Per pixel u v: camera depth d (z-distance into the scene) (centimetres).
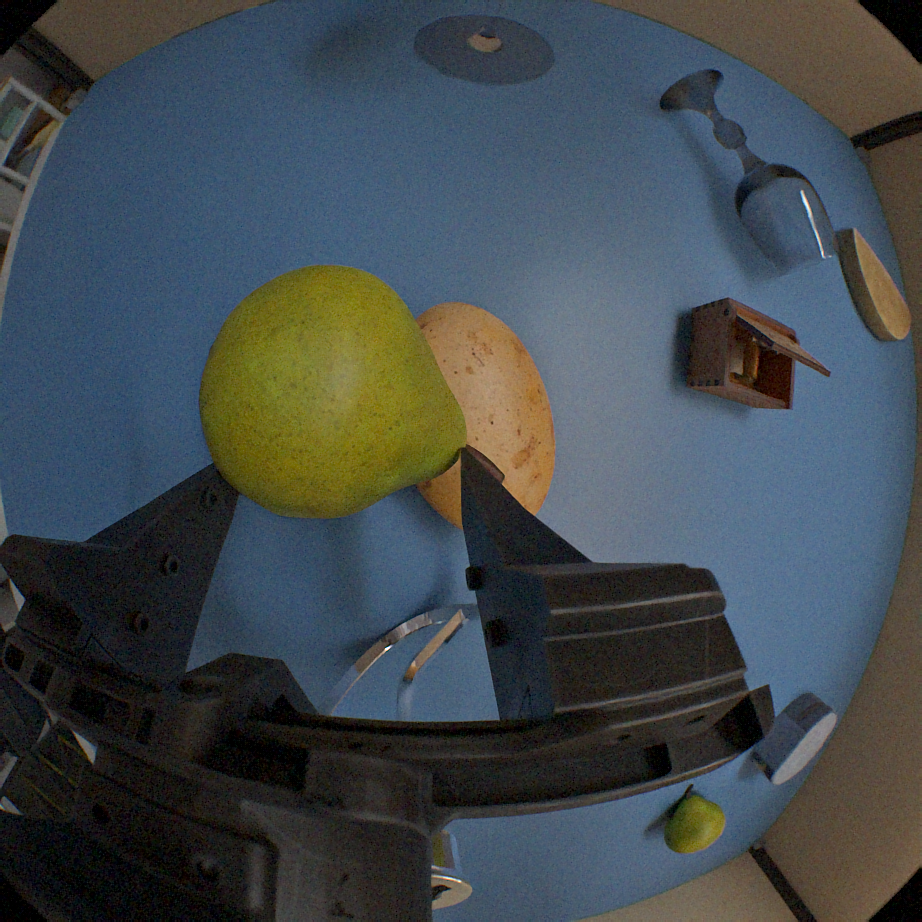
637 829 29.6
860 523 26.7
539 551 7.8
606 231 21.6
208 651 23.0
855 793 21.6
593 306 22.1
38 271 17.8
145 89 16.1
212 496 10.5
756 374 21.4
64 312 18.9
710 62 19.4
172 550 9.1
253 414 8.1
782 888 21.0
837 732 32.4
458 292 21.5
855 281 22.1
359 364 8.4
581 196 21.1
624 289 22.1
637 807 28.7
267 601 22.9
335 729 5.9
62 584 5.3
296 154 19.3
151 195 18.5
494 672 9.2
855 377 24.6
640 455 23.5
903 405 25.9
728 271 22.4
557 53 19.2
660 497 24.0
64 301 18.7
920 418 26.0
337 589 23.1
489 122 20.0
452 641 24.1
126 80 15.1
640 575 5.2
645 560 24.5
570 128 20.4
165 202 18.8
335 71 18.4
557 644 5.1
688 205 21.6
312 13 16.7
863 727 27.3
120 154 17.3
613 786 5.1
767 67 18.0
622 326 22.4
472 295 21.6
